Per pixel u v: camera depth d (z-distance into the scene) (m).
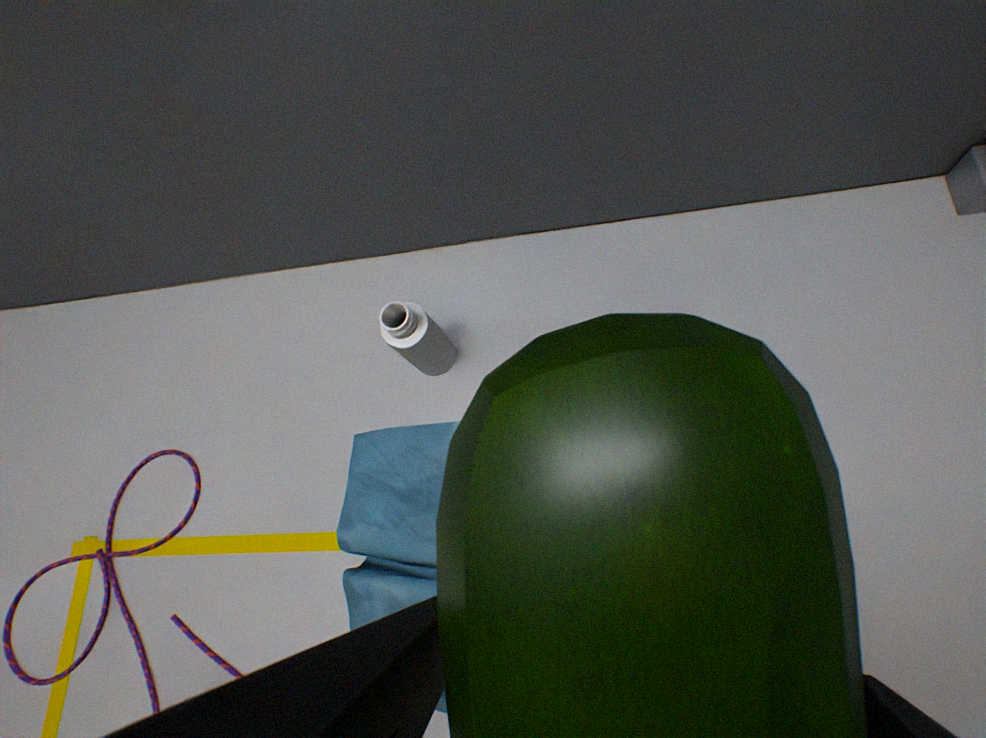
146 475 0.486
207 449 0.481
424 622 0.065
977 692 0.326
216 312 0.525
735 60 0.312
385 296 0.492
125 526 0.474
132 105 0.325
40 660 0.452
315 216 0.443
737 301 0.426
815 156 0.396
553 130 0.361
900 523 0.359
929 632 0.338
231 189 0.405
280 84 0.315
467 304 0.473
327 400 0.472
